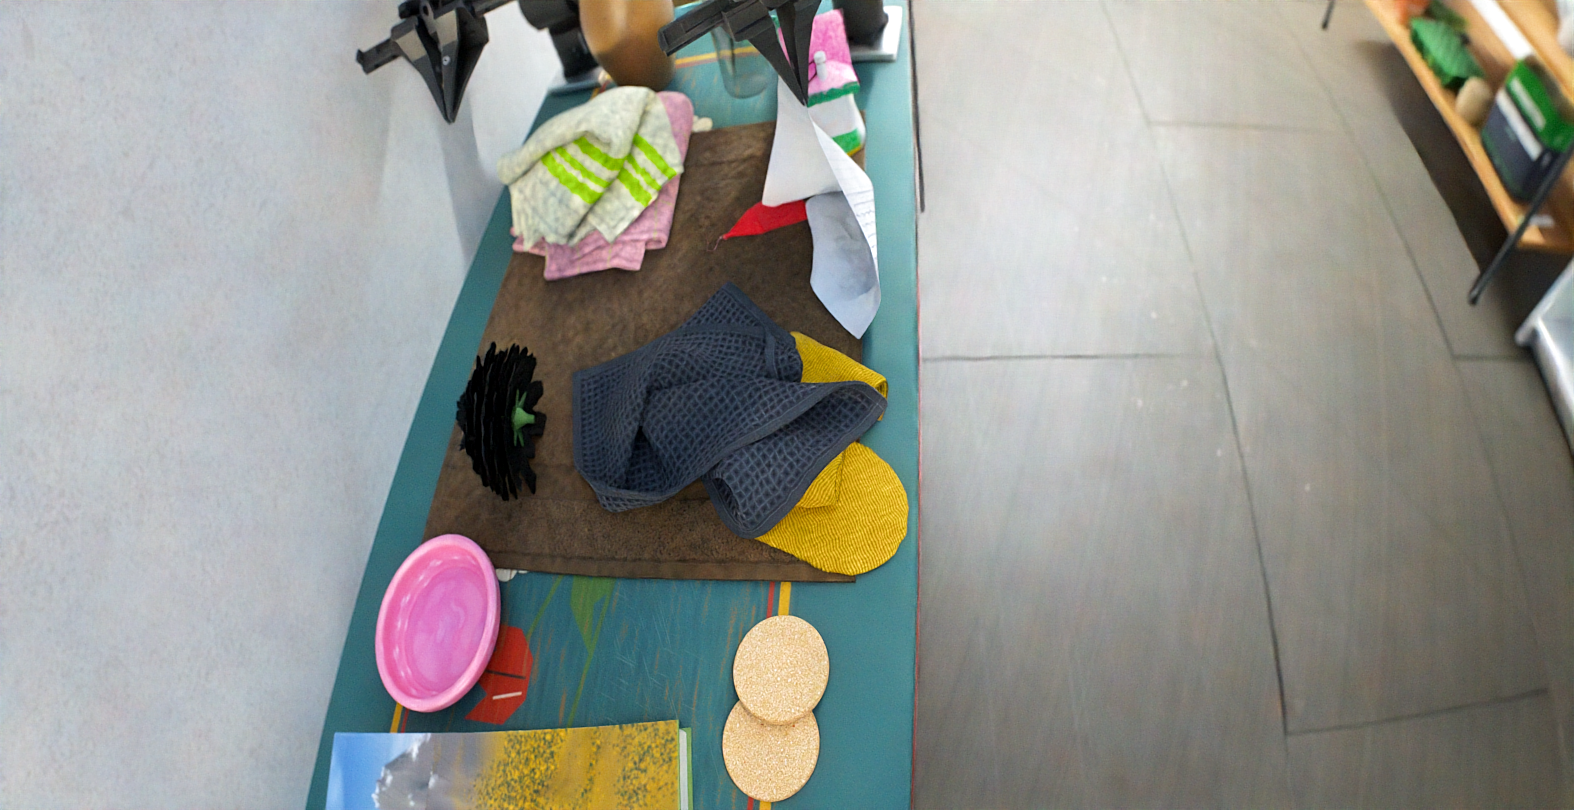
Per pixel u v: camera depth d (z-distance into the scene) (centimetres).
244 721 45.2
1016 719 91.4
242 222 46.4
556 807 38.5
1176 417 106.4
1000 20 168.7
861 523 45.2
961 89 157.2
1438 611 78.5
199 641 41.7
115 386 35.1
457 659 46.7
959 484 110.5
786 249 58.8
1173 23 155.9
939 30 171.2
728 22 42.1
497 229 71.3
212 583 43.4
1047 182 137.1
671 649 44.7
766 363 50.3
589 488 51.7
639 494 46.5
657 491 49.8
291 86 50.2
